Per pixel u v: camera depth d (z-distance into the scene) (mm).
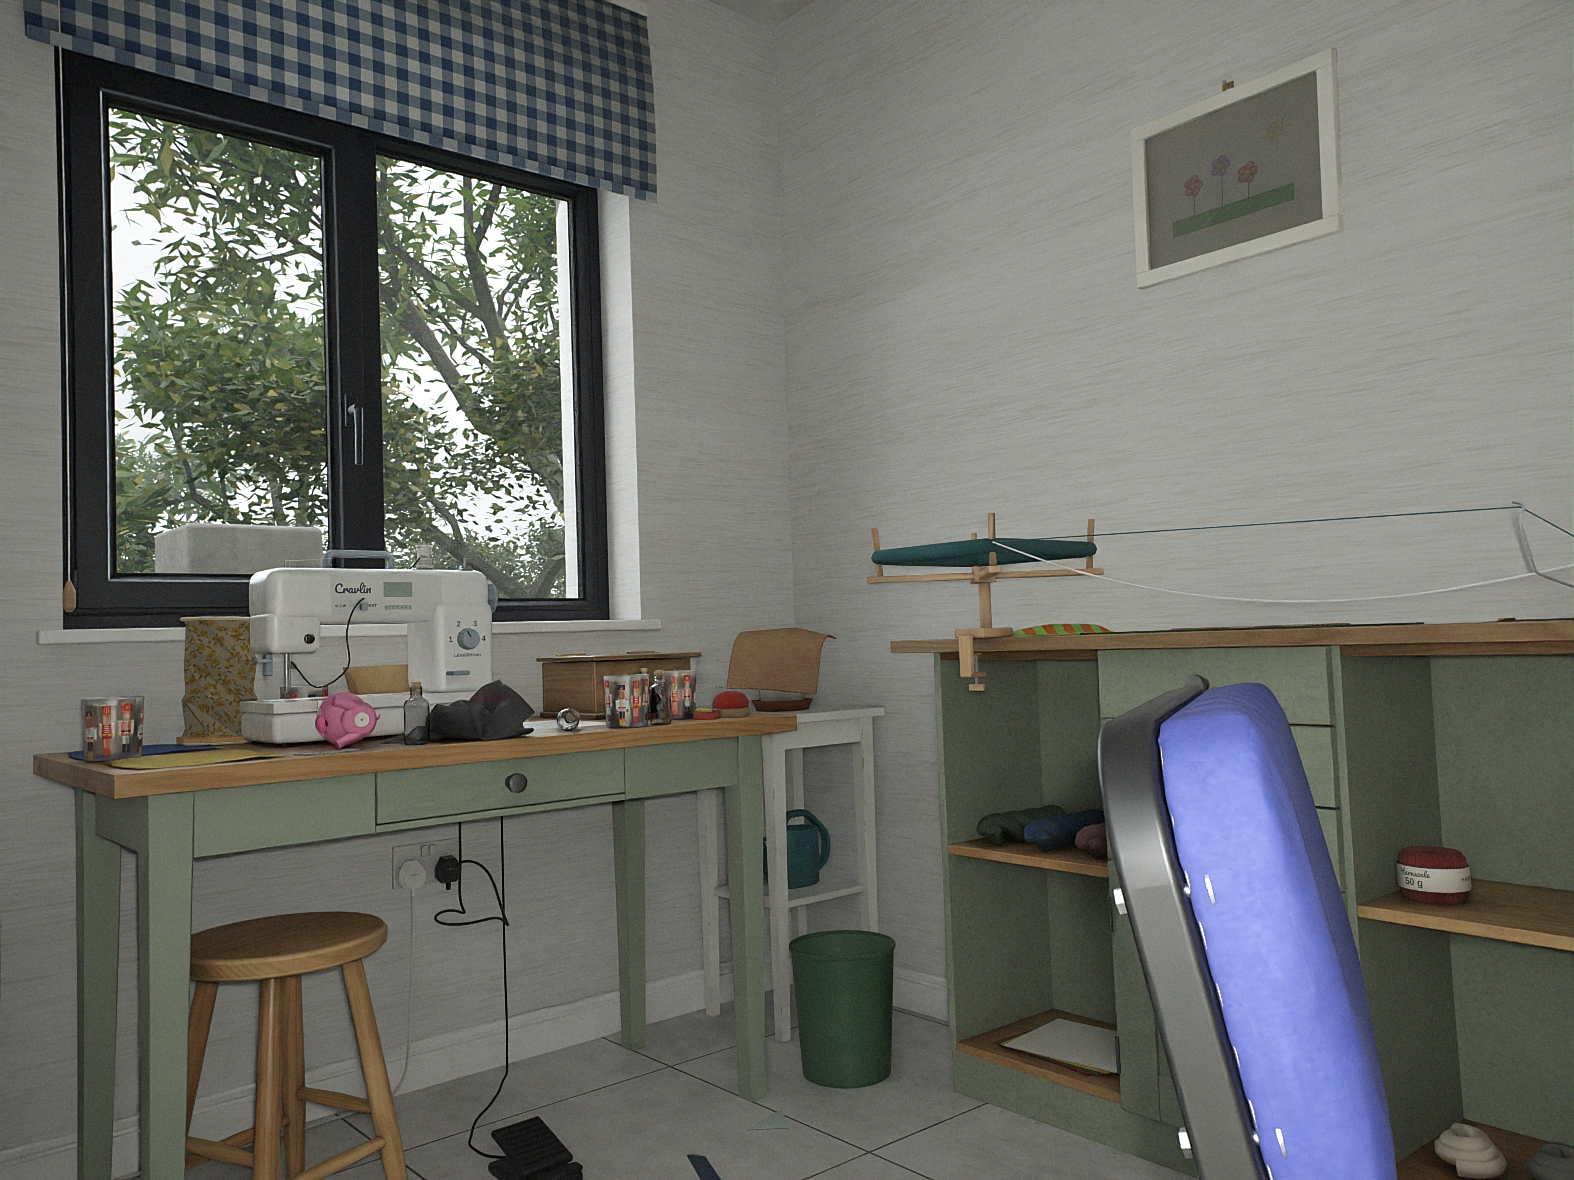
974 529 2759
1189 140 2347
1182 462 2359
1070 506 2558
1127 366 2456
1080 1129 2147
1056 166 2595
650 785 2235
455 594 2233
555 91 2797
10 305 2127
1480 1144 1751
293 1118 2015
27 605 2114
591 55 2876
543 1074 2546
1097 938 2474
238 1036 2290
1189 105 2338
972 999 2399
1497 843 1917
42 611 2127
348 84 2484
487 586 2288
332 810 1861
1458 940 1959
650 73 2984
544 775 2094
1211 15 2326
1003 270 2702
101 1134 2014
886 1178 2005
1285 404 2204
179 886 1716
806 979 2432
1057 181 2592
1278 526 2211
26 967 2084
